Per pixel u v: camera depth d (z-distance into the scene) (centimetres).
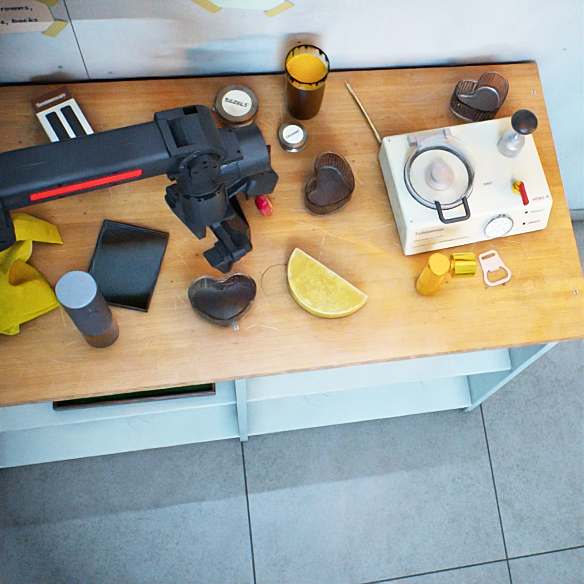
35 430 204.4
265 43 149.0
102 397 172.4
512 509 228.5
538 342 151.3
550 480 232.7
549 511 230.1
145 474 215.0
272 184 124.3
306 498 220.1
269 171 125.0
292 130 151.4
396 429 229.5
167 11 136.6
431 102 160.6
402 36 153.5
